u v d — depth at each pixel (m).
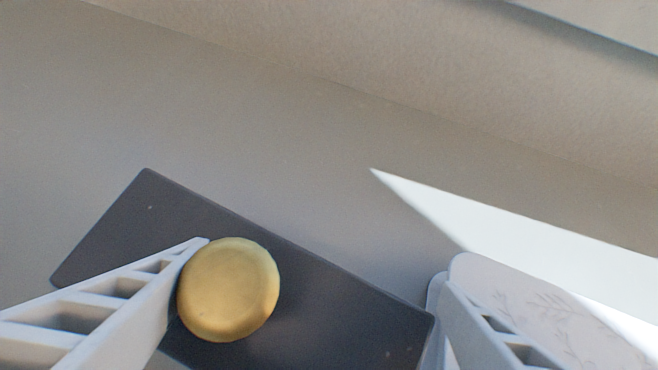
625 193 0.303
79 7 0.283
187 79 0.255
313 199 0.208
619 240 0.256
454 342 0.091
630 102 0.327
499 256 0.215
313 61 0.356
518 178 0.276
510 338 0.077
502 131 0.374
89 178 0.180
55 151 0.185
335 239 0.193
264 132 0.237
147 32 0.283
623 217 0.277
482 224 0.231
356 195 0.219
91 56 0.245
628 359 0.159
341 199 0.214
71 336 0.052
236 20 0.340
